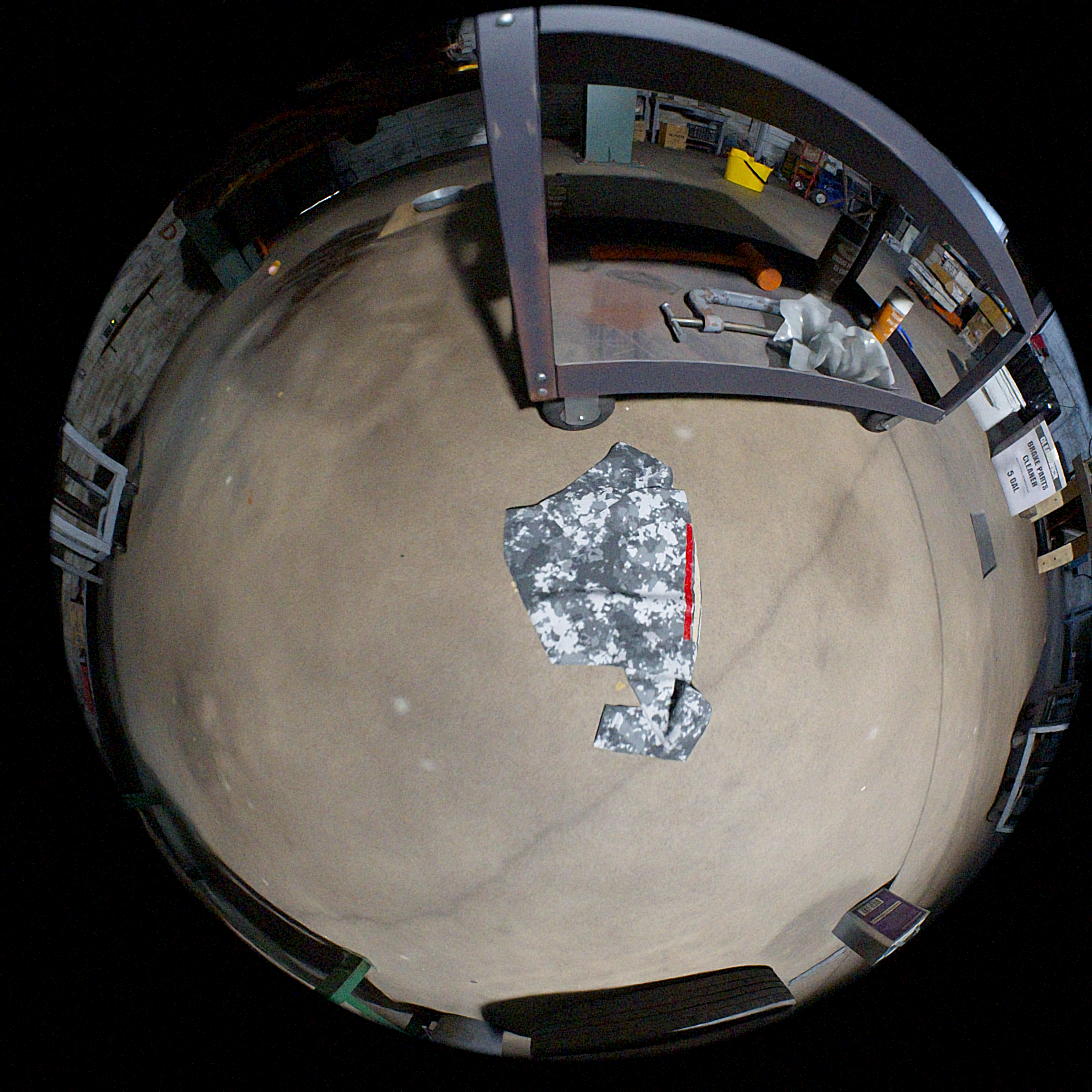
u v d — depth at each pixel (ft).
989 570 1.278
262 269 3.296
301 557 1.337
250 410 1.686
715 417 1.568
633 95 1.820
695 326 1.134
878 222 0.752
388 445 1.517
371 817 0.959
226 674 1.097
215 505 1.434
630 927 0.772
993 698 0.889
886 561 1.341
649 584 1.308
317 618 1.250
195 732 0.885
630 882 0.897
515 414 1.557
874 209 3.087
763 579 1.324
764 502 1.431
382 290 2.024
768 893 0.778
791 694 1.167
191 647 1.105
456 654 1.232
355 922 0.588
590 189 2.843
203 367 2.139
